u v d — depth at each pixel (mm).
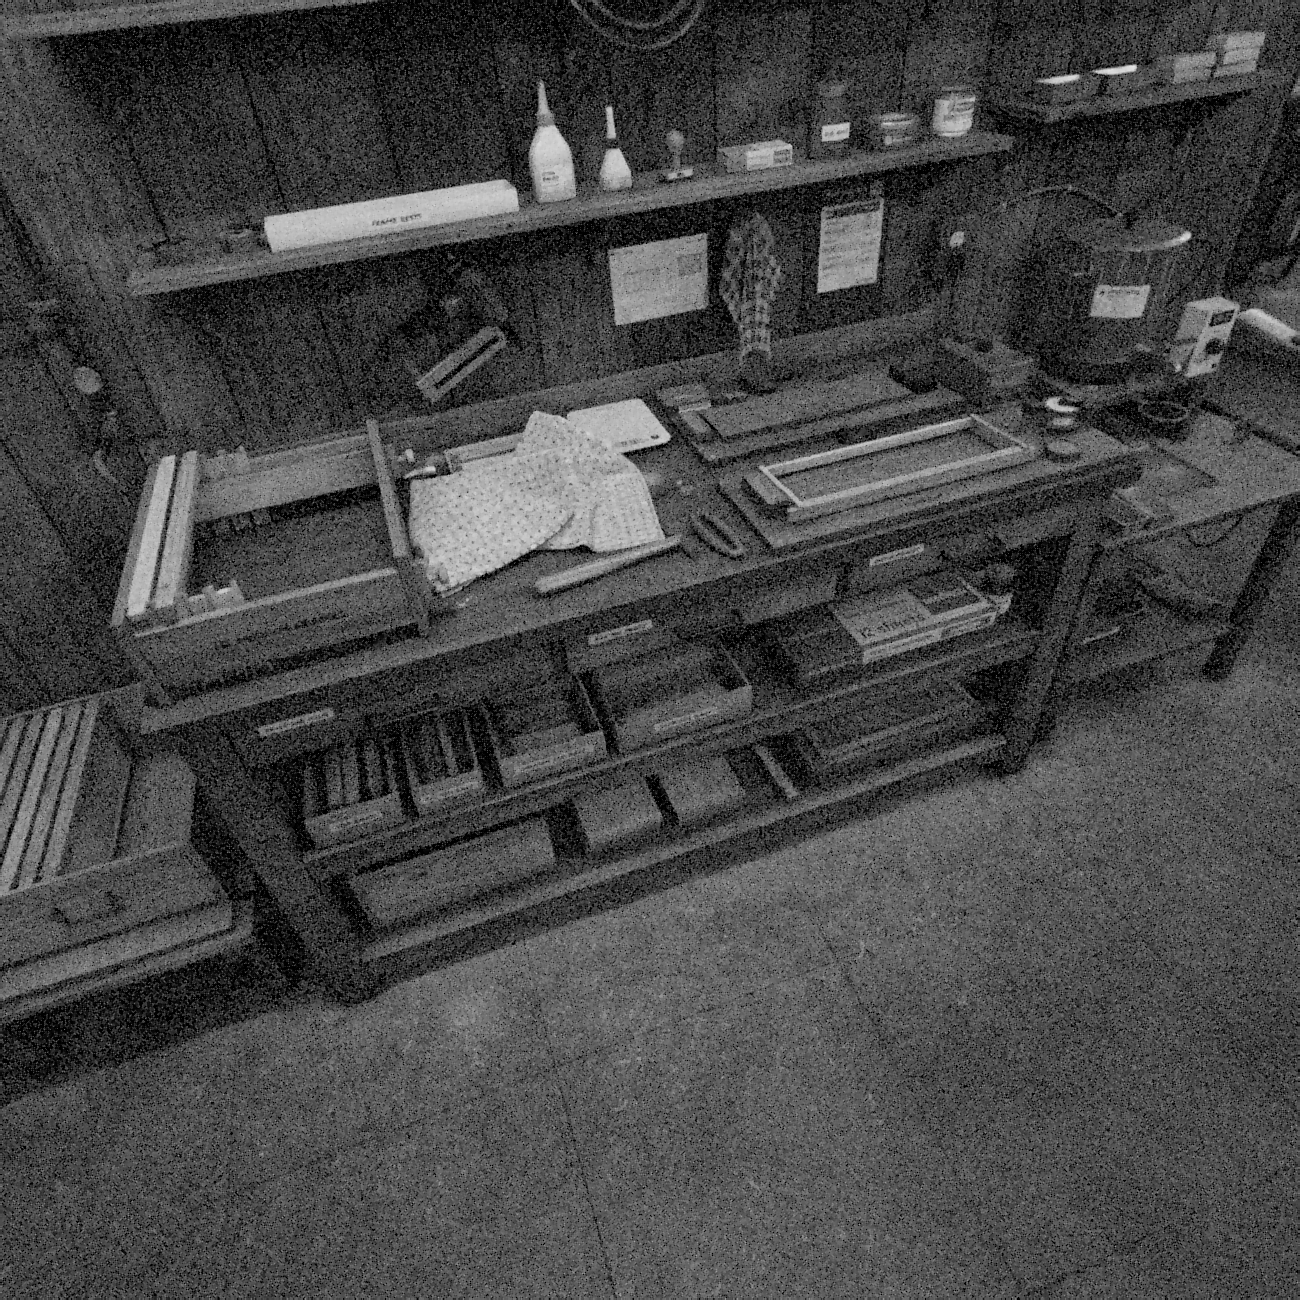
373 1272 1387
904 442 1564
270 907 1941
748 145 1557
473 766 1585
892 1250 1359
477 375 1724
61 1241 1455
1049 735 2141
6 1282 1415
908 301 1956
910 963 1725
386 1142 1538
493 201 1412
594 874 1791
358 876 1630
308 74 1345
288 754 1287
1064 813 1978
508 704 1697
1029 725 1966
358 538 1504
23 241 1321
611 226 1528
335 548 1484
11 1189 1524
